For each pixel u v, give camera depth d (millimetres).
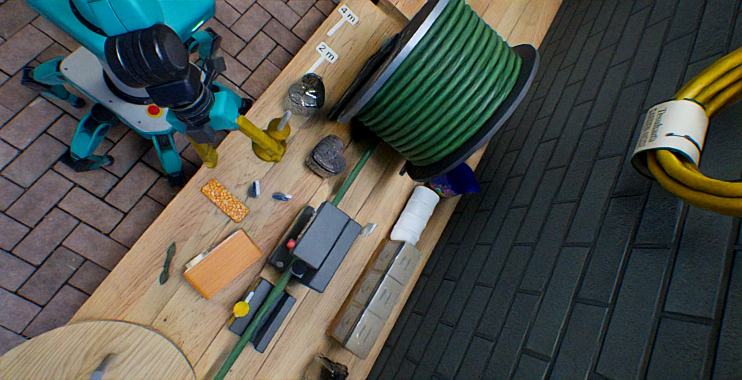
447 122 745
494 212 973
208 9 913
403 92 722
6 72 1387
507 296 749
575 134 900
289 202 950
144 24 449
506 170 1056
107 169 1473
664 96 742
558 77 1150
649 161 517
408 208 1029
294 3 1899
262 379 867
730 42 692
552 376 569
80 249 1402
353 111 753
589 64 1049
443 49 696
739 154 549
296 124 986
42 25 1453
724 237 496
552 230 762
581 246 678
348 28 1091
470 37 726
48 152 1404
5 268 1309
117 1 429
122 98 1159
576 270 654
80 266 1398
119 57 453
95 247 1422
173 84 508
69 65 1121
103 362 668
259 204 919
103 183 1460
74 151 1192
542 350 611
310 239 753
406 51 655
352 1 1110
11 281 1311
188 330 820
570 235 715
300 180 970
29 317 1317
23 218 1348
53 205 1389
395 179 1084
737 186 394
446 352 791
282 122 748
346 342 824
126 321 747
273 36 1828
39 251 1353
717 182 414
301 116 995
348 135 1043
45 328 1329
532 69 730
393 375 890
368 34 1116
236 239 808
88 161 1243
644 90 800
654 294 523
